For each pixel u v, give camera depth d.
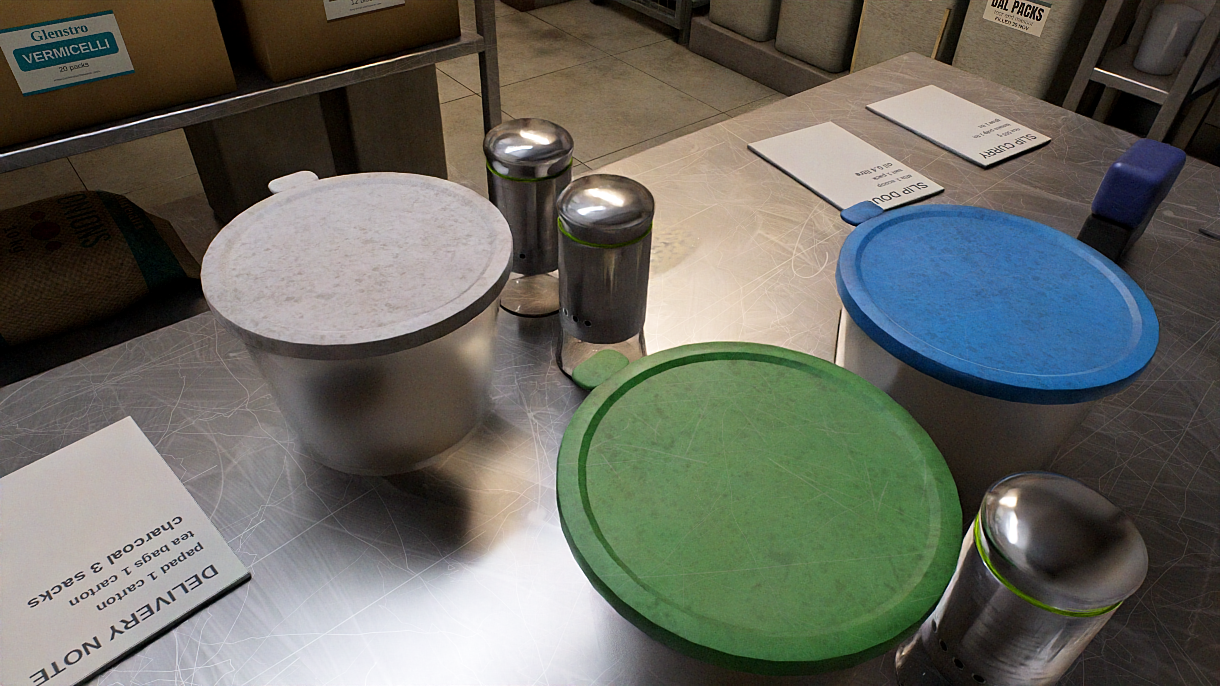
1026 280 0.399
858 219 0.433
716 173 0.686
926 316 0.375
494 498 0.419
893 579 0.268
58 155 1.286
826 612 0.258
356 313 0.362
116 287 1.557
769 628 0.253
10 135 1.250
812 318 0.541
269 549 0.391
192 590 0.369
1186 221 0.654
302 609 0.368
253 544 0.393
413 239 0.407
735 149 0.720
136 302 1.634
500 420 0.461
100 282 1.532
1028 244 0.424
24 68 1.215
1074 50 2.167
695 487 0.294
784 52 2.814
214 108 1.401
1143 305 0.384
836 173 0.686
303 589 0.376
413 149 1.915
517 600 0.375
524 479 0.429
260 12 1.381
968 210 0.444
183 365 0.486
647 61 3.028
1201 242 0.631
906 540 0.280
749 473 0.300
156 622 0.357
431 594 0.376
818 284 0.571
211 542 0.389
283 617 0.365
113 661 0.344
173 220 1.865
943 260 0.410
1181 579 0.396
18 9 1.174
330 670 0.347
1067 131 0.771
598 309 0.444
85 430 0.444
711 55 3.039
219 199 1.790
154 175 2.282
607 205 0.413
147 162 2.335
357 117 1.775
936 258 0.411
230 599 0.371
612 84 2.860
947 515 0.286
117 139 1.328
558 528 0.407
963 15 2.355
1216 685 0.356
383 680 0.345
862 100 0.809
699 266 0.582
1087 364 0.353
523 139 0.462
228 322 0.354
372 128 1.814
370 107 1.784
